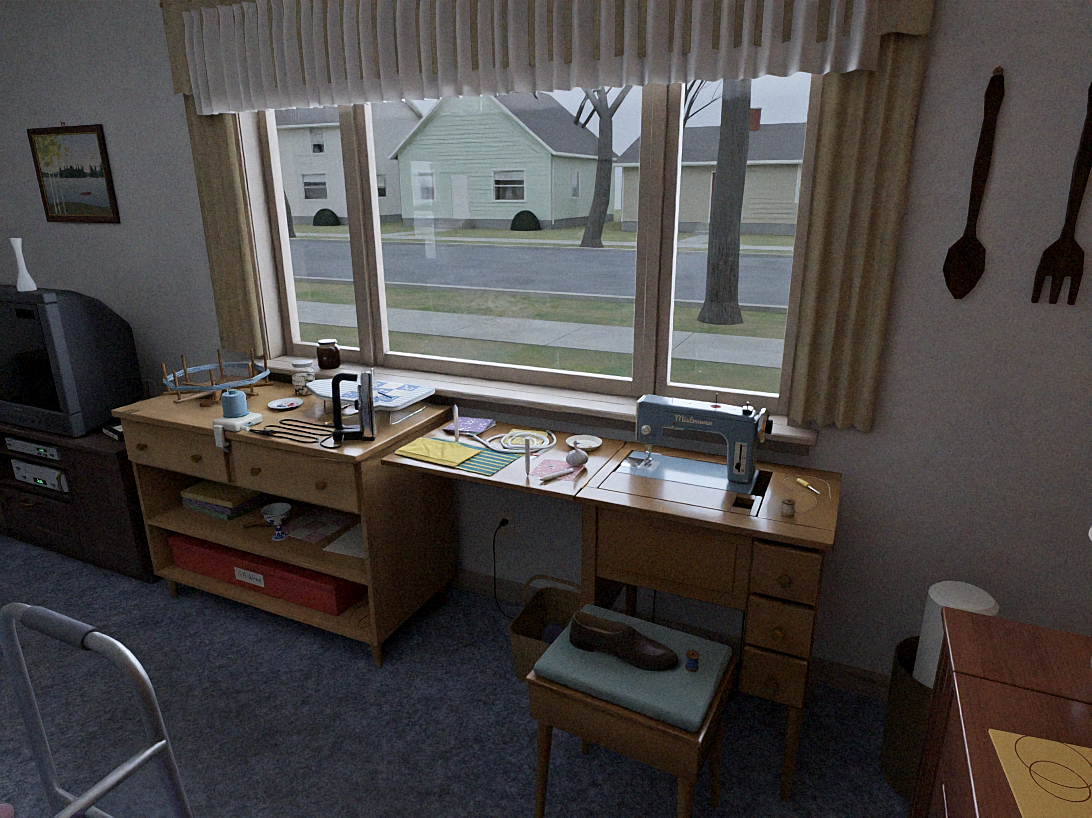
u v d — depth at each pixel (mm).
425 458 1992
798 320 1897
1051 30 1536
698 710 1421
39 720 1248
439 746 1956
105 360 2762
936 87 1651
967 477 1861
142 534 2675
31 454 2886
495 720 2050
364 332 2680
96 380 2710
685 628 2350
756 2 1688
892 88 1655
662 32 1785
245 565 2457
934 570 1964
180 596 2684
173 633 2460
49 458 2842
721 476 1878
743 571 1647
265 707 2106
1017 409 1767
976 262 1702
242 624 2509
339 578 2338
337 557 2281
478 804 1771
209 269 2837
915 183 1723
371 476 2072
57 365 2569
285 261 2791
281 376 2816
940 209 1717
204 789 1819
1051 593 1854
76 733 2009
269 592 2454
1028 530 1834
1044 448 1766
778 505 1704
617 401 2255
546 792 1677
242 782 1840
